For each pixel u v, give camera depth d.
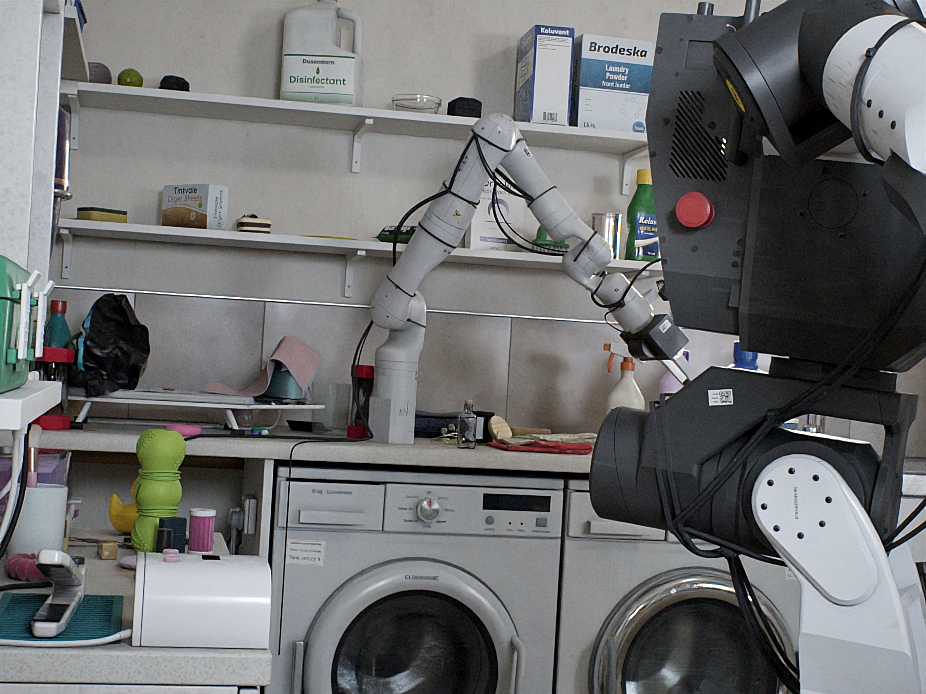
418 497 3.222
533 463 3.237
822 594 1.409
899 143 1.071
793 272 1.398
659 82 1.461
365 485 3.201
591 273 3.234
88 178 3.691
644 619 3.278
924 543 3.414
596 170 3.937
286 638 3.173
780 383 1.443
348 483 3.281
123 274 3.707
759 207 1.401
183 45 3.733
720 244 1.434
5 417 0.919
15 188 1.402
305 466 3.219
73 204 3.684
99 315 3.275
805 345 1.414
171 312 3.720
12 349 0.954
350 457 3.162
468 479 3.245
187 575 1.469
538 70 3.677
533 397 3.897
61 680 1.411
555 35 3.684
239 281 3.761
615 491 1.514
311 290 3.796
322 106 3.547
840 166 1.367
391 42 3.833
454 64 3.864
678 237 1.450
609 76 3.763
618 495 1.514
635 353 3.288
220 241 3.605
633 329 3.268
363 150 3.820
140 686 1.425
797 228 1.390
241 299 3.756
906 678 1.390
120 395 3.160
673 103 1.456
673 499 1.486
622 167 3.947
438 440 3.540
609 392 3.936
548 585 3.282
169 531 1.718
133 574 1.893
